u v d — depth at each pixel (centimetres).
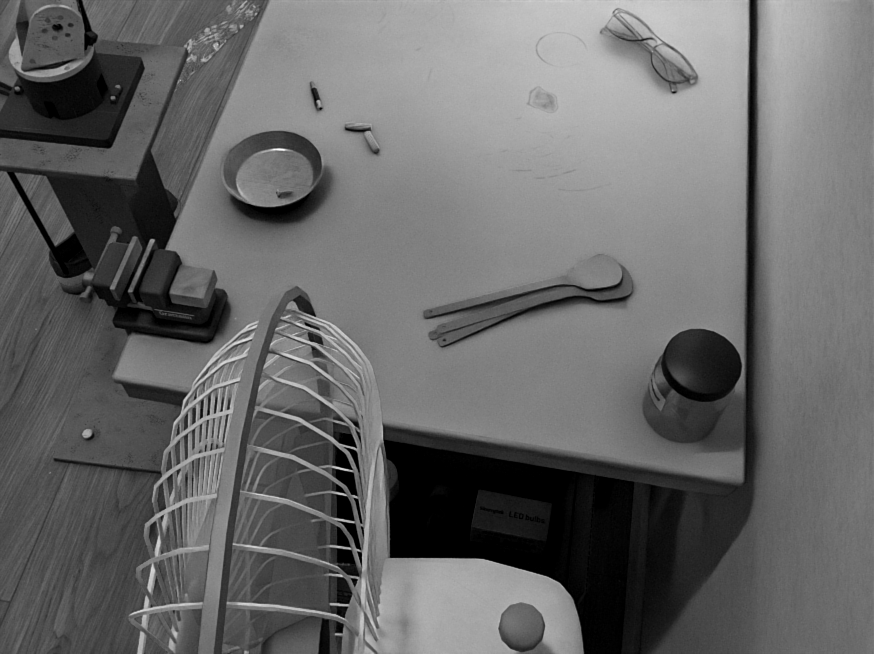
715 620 99.1
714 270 99.4
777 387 89.3
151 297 89.0
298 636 50.4
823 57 91.2
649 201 104.3
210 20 227.9
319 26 119.1
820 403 76.0
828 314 77.5
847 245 75.5
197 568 38.7
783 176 99.6
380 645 47.3
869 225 71.1
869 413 65.3
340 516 152.8
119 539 160.0
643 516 152.3
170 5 232.1
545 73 114.9
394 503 148.1
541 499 160.0
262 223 102.4
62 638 151.3
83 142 113.2
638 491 158.9
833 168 82.4
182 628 49.0
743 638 87.6
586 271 98.2
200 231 101.8
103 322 183.1
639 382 92.2
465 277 98.7
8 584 155.9
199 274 90.9
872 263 69.2
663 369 83.1
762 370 95.8
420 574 50.7
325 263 99.6
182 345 94.1
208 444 52.2
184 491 47.3
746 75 114.9
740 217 103.2
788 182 97.1
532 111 111.5
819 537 71.4
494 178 106.0
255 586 46.6
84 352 179.5
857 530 64.1
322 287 98.0
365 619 41.6
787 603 76.5
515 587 50.3
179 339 94.5
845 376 71.2
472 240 101.3
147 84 119.4
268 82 113.8
